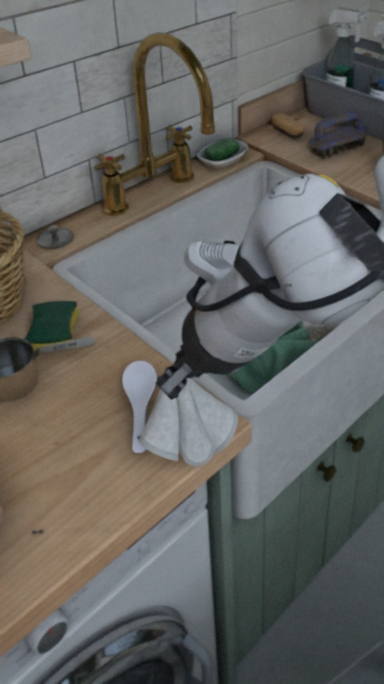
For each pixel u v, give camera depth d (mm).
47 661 881
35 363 968
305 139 1618
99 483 837
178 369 655
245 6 1503
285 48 1660
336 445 1339
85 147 1315
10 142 1191
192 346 622
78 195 1348
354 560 1710
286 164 1543
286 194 465
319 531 1465
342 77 1645
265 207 475
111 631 956
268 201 474
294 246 456
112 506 810
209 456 796
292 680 1485
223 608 1196
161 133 1447
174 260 1443
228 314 551
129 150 1400
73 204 1348
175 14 1349
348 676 712
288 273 461
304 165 1511
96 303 1151
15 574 742
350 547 1739
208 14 1413
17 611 709
